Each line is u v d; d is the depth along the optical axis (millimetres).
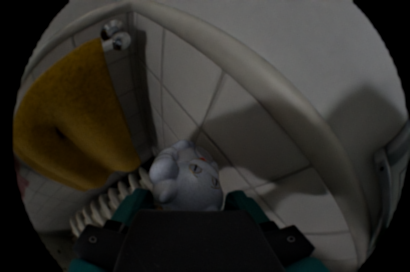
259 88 95
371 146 50
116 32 140
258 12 65
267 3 56
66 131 170
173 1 102
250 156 157
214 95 148
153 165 94
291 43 65
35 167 120
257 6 62
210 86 144
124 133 301
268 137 123
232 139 165
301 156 104
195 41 112
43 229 226
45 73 76
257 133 131
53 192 286
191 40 114
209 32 96
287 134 105
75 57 105
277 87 84
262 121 119
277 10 56
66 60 97
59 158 171
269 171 145
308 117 78
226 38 91
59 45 95
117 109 241
